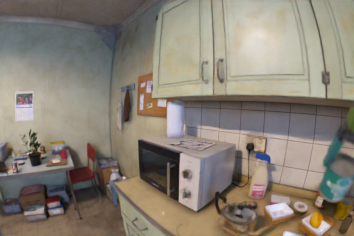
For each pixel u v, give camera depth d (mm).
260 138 779
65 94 1761
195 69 708
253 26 483
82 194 1873
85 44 1852
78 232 1117
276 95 463
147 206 629
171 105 929
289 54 408
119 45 2087
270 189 738
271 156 752
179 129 949
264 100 687
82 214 1432
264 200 648
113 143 2334
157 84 914
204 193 614
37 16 1094
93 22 1734
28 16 988
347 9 196
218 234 454
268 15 429
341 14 223
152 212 587
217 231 471
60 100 1713
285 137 693
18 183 1199
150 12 1487
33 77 1343
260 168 670
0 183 954
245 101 852
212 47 628
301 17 340
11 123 1153
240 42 535
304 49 367
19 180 1218
